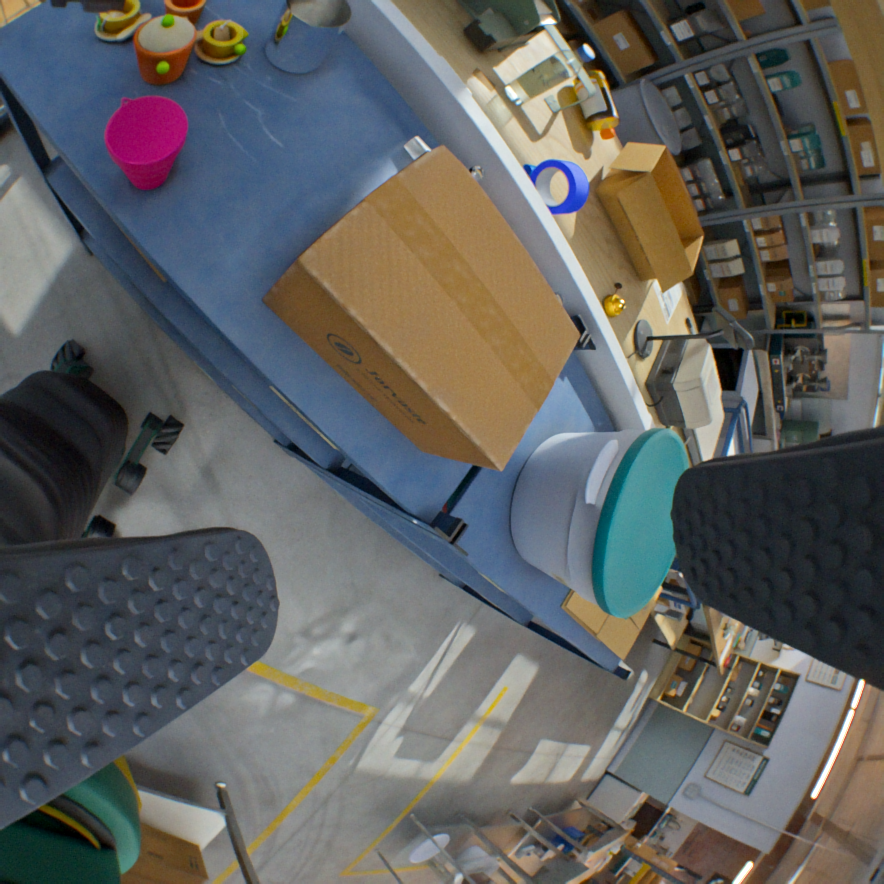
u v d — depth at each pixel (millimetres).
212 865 1091
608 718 3410
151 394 1074
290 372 445
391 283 335
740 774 2753
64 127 237
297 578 1415
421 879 2050
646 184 740
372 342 342
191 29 242
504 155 530
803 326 2312
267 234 408
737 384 2010
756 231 2010
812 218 1663
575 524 539
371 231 319
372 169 473
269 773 1336
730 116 1566
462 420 394
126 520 1041
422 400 391
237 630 54
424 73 452
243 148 372
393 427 532
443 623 1862
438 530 525
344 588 1535
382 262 328
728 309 2533
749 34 997
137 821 130
